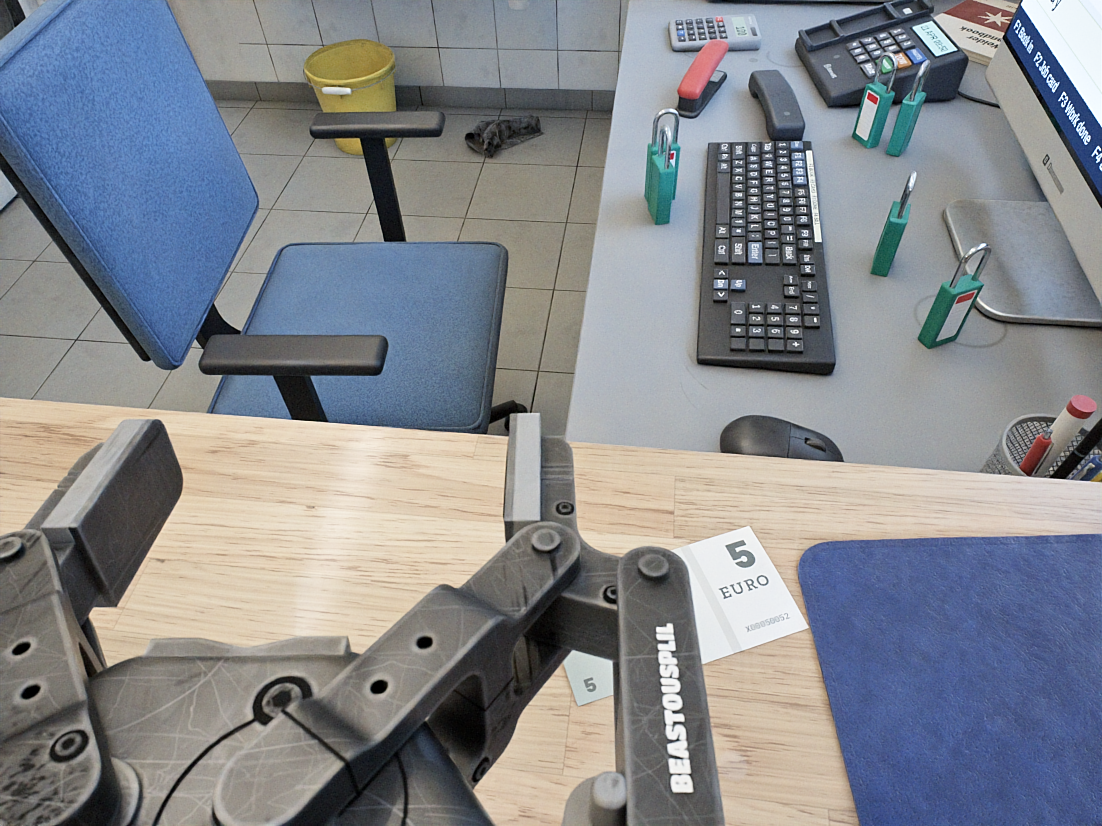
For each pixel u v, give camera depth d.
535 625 0.138
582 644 0.136
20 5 2.303
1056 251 0.881
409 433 0.466
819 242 0.894
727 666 0.365
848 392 0.768
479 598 0.123
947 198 0.976
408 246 1.409
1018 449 0.714
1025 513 0.414
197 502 0.438
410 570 0.405
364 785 0.100
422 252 1.388
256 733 0.106
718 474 0.438
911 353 0.800
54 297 2.079
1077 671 0.355
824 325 0.803
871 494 0.425
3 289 2.110
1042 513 0.413
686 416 0.755
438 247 1.403
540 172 2.395
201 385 1.841
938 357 0.795
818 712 0.349
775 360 0.779
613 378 0.792
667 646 0.115
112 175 0.958
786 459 0.444
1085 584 0.383
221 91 2.756
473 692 0.120
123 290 0.979
